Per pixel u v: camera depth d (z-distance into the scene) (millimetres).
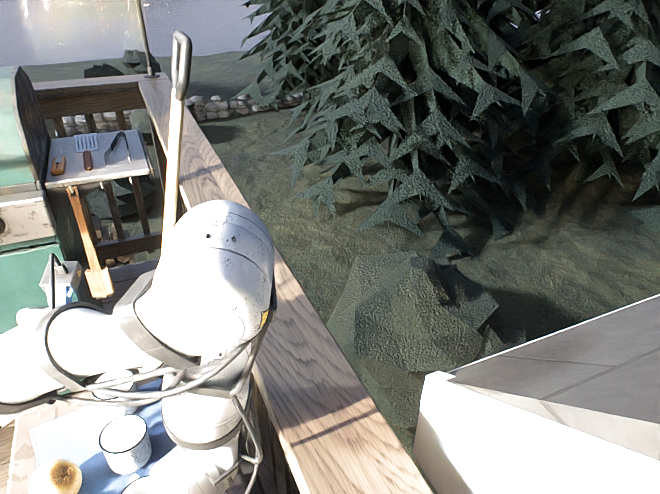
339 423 601
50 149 1558
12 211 1266
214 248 350
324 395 637
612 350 520
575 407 389
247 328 357
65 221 1588
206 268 336
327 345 716
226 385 480
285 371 671
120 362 393
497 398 484
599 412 368
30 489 879
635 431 341
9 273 1381
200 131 1498
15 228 1291
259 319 357
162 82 1996
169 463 637
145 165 1461
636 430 341
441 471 624
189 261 340
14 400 446
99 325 373
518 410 452
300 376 664
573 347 573
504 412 473
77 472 927
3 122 1231
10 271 1380
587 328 651
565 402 405
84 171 1416
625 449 351
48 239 1396
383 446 574
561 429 405
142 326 354
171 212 1209
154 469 637
